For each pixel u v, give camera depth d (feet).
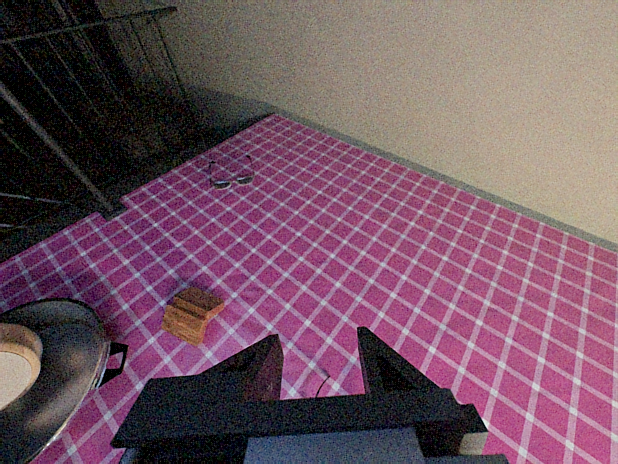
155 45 5.048
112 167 7.005
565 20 1.596
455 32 1.974
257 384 0.269
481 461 0.181
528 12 1.674
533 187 2.269
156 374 1.499
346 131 3.252
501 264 1.957
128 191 4.610
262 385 0.286
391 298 1.789
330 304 1.765
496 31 1.824
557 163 2.055
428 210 2.331
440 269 1.934
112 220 2.290
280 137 3.156
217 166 2.789
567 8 1.564
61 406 1.379
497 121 2.146
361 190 2.515
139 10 4.661
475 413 0.255
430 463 0.184
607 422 1.336
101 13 5.739
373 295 1.804
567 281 1.859
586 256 1.996
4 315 1.527
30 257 2.042
